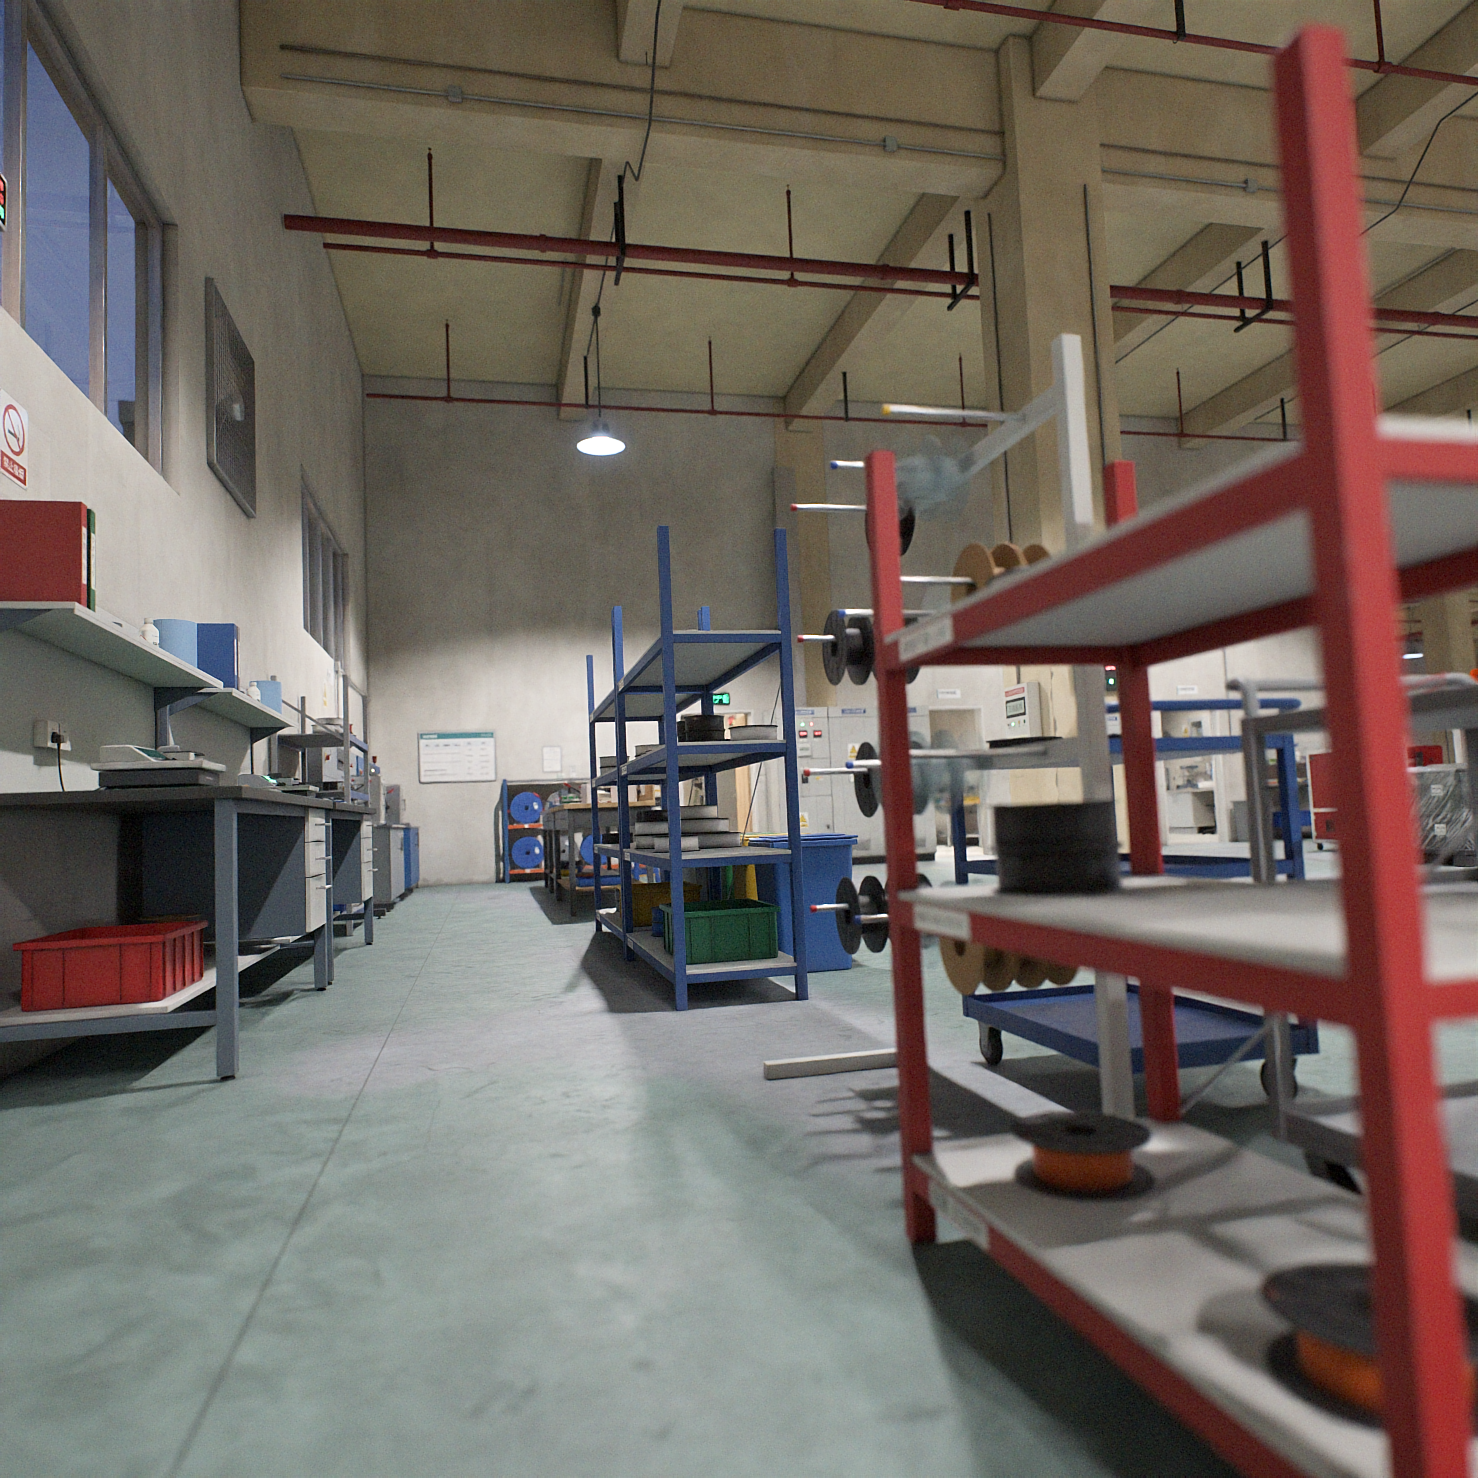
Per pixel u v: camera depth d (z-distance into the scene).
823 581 14.541
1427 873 1.302
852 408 14.851
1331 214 0.814
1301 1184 1.473
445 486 13.449
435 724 13.185
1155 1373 1.059
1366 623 0.791
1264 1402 0.949
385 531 13.232
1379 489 0.804
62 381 3.750
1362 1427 0.901
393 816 12.810
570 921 7.486
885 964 4.715
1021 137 7.885
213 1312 1.532
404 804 12.523
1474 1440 0.879
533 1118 2.476
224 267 6.211
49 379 3.637
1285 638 16.230
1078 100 8.028
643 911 5.495
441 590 13.334
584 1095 2.666
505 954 5.704
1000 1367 1.288
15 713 3.253
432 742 13.145
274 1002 4.391
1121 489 1.860
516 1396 1.270
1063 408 2.020
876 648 1.759
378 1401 1.273
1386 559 0.800
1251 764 1.758
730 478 14.347
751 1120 2.382
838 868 4.613
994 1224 1.401
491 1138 2.331
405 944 6.434
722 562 14.225
